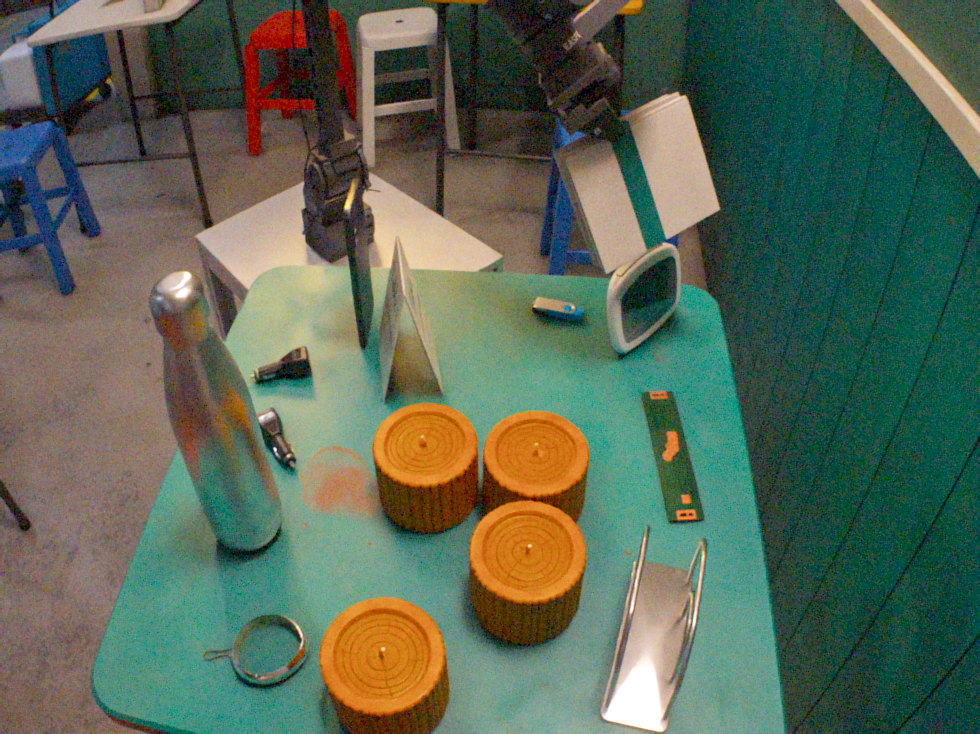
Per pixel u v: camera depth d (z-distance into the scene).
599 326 0.888
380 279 0.954
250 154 2.752
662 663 0.588
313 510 0.704
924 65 0.713
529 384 0.821
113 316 2.091
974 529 0.598
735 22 1.788
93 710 1.247
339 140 1.184
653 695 0.568
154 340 2.009
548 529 0.618
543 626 0.591
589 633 0.614
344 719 0.536
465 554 0.672
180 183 2.639
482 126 2.875
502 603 0.576
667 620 0.616
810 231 1.190
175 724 0.545
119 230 2.430
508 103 2.967
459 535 0.686
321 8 1.049
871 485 0.872
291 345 0.868
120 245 2.361
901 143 0.807
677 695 0.524
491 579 0.581
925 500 0.713
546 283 0.946
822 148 1.123
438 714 0.550
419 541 0.681
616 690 0.572
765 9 1.469
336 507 0.706
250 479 0.611
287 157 2.735
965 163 0.642
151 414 1.809
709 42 2.179
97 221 2.406
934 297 0.722
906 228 0.800
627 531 0.687
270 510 0.651
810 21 1.156
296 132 2.885
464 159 2.683
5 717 1.206
